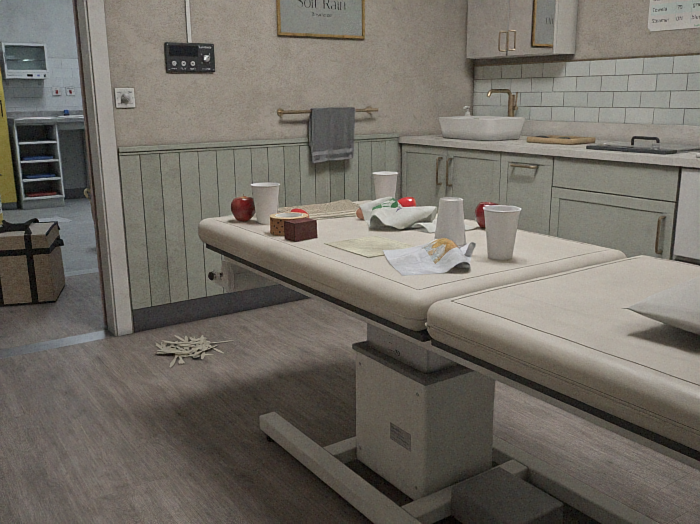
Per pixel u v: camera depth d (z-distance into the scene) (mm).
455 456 1889
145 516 1889
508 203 3409
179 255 3401
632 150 2896
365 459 2063
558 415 2453
